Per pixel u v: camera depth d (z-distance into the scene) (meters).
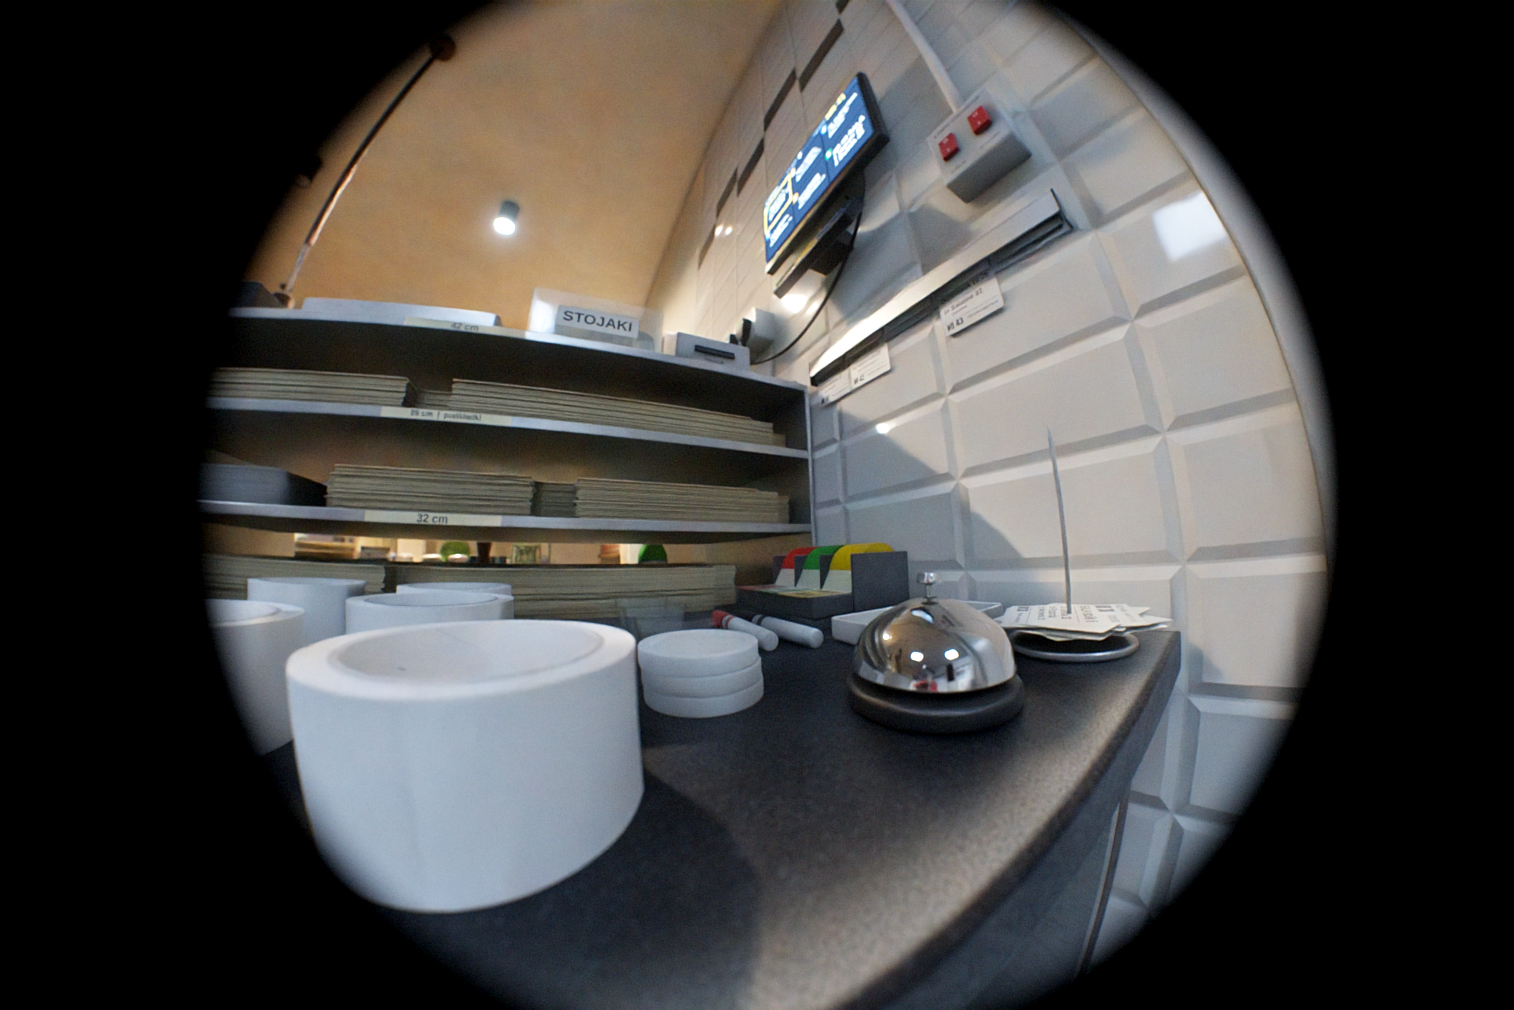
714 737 0.139
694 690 0.159
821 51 0.638
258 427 0.288
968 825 0.076
